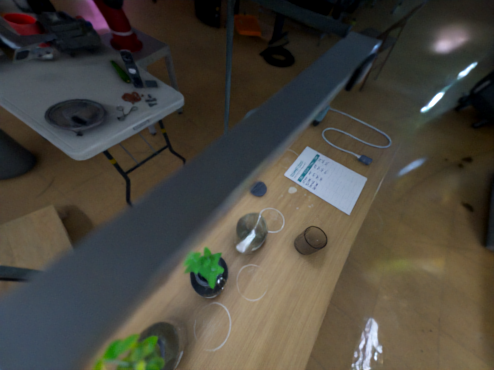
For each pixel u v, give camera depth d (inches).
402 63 124.26
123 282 4.64
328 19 13.01
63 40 42.49
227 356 18.97
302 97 9.48
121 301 4.46
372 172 33.32
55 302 4.39
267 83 102.14
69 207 56.78
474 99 94.84
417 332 49.74
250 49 119.16
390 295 53.07
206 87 94.78
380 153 35.98
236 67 107.19
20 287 4.50
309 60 118.91
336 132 38.08
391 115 96.30
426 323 50.97
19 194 57.67
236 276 22.47
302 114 8.78
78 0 120.79
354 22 148.98
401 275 56.12
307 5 122.76
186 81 95.49
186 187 6.14
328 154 34.67
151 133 74.28
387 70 119.00
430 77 117.05
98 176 62.84
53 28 40.64
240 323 20.28
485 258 61.73
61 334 4.15
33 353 4.02
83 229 53.91
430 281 56.27
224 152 7.10
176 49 109.61
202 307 20.65
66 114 34.63
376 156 35.47
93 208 57.18
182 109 84.43
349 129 38.90
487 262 61.15
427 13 166.10
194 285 16.93
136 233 5.24
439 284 56.17
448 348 49.13
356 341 47.10
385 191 71.33
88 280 4.62
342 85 10.94
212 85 96.18
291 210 27.83
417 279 56.10
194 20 130.02
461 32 149.28
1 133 55.13
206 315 20.34
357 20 154.62
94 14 115.99
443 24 155.94
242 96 94.07
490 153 86.34
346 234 26.74
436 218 67.30
